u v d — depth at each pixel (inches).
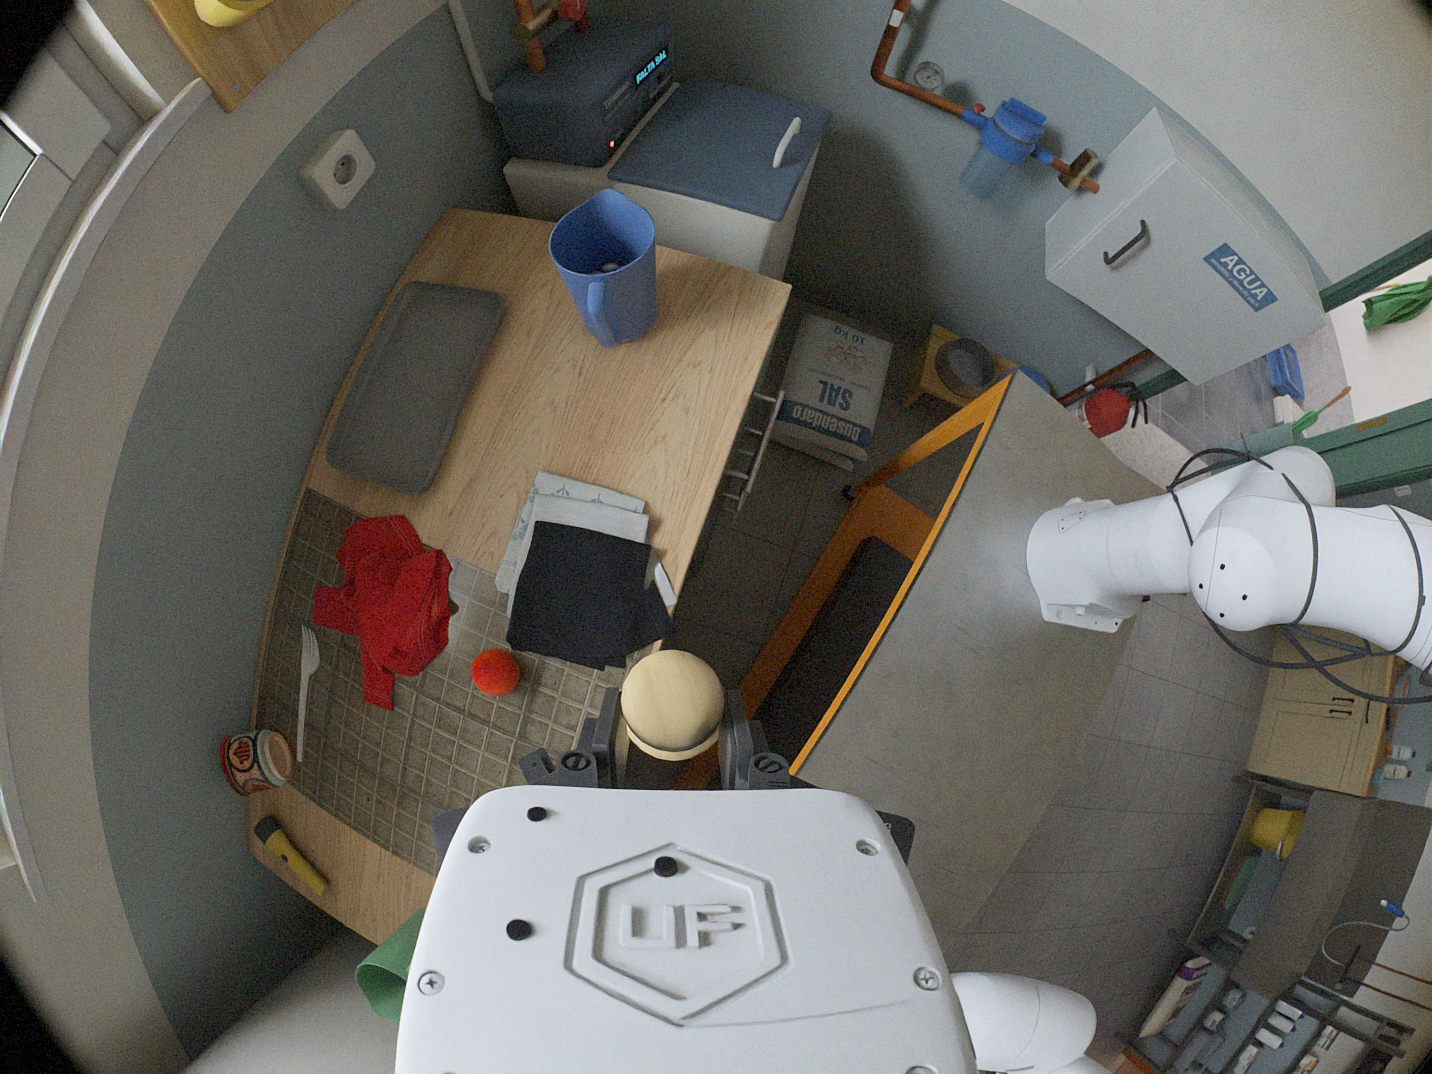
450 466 22.11
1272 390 76.83
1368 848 26.71
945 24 20.42
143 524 10.26
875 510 51.19
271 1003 10.35
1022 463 24.32
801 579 58.27
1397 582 5.21
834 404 53.17
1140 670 62.03
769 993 2.16
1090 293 32.65
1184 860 59.22
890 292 55.13
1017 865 56.35
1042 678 23.00
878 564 46.42
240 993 11.13
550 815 3.60
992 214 37.24
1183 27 10.70
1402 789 24.63
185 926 8.95
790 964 2.42
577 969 2.20
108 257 4.62
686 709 5.88
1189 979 46.84
